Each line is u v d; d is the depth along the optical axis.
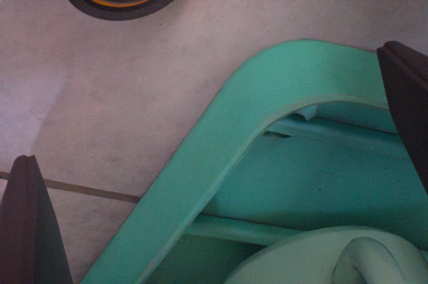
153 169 0.307
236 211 0.315
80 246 0.329
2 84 0.273
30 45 0.264
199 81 0.283
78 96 0.280
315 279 0.302
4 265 0.111
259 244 0.319
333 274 0.298
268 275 0.310
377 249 0.269
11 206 0.123
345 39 0.281
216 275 0.339
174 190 0.286
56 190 0.307
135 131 0.294
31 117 0.283
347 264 0.282
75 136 0.292
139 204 0.305
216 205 0.311
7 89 0.274
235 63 0.281
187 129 0.297
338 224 0.329
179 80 0.282
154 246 0.289
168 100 0.287
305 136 0.285
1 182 0.301
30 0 0.254
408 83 0.126
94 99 0.282
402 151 0.297
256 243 0.318
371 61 0.269
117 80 0.278
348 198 0.319
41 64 0.270
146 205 0.299
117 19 0.252
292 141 0.295
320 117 0.290
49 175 0.302
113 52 0.271
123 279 0.302
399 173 0.314
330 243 0.310
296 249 0.311
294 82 0.255
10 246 0.114
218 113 0.273
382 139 0.294
